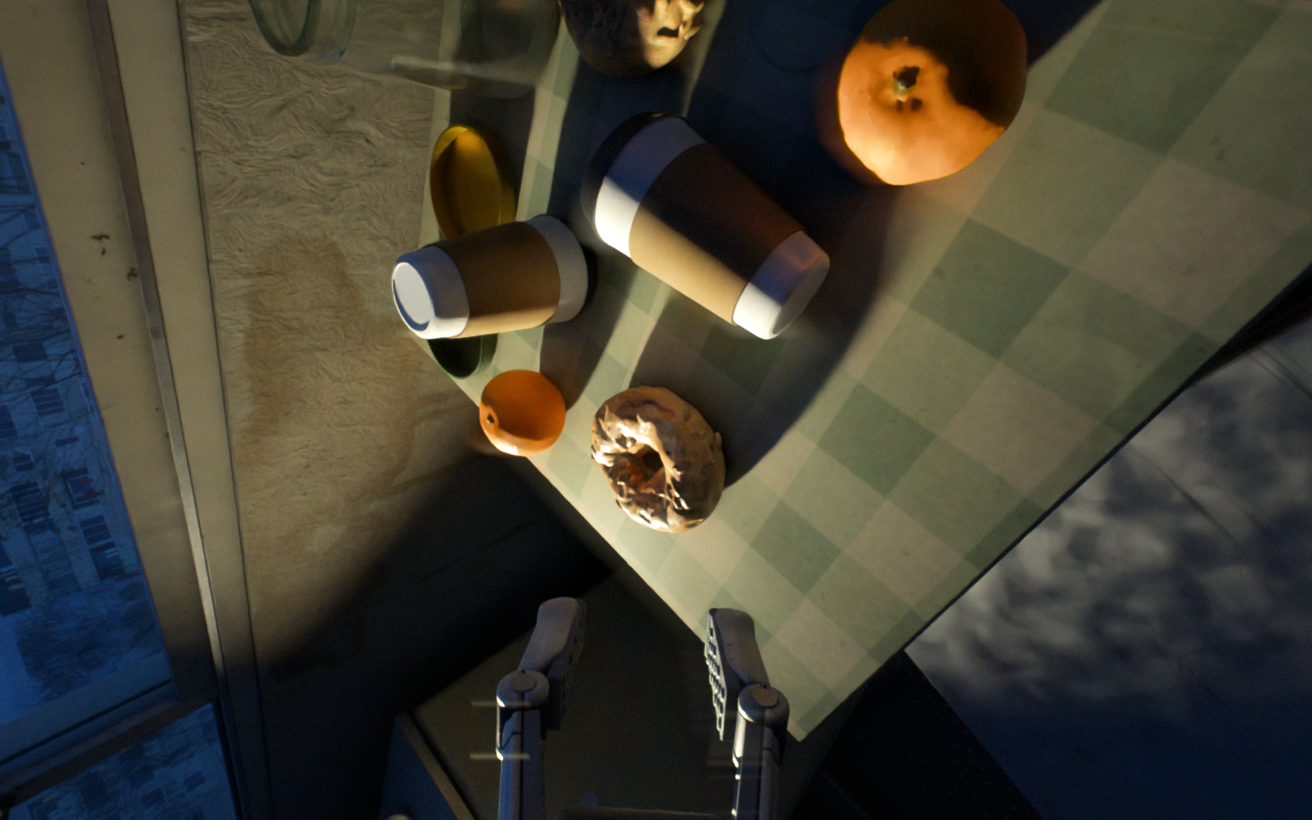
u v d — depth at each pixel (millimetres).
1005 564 427
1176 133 177
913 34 171
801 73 245
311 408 513
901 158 188
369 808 1258
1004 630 440
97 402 402
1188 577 359
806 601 314
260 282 415
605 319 358
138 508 471
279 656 699
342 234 437
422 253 285
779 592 324
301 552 616
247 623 635
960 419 239
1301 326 301
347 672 838
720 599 355
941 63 170
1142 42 177
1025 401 222
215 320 418
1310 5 155
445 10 381
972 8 168
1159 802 401
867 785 1401
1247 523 335
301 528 594
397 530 716
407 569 786
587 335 372
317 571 654
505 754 119
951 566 257
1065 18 187
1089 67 186
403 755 911
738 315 243
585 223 348
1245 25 163
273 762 842
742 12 254
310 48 352
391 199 449
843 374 267
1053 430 218
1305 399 307
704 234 231
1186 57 172
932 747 1259
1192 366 189
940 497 252
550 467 436
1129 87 181
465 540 851
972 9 168
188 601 567
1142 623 381
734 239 228
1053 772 443
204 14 310
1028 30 194
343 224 433
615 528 404
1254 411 321
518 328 332
